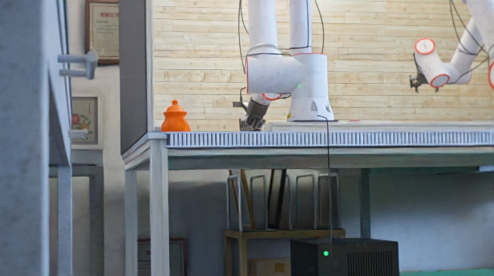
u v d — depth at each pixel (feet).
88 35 13.802
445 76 10.252
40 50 1.488
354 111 12.577
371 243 10.135
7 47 1.477
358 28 12.699
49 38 2.140
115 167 13.811
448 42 13.003
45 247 1.470
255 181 14.272
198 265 13.960
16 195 1.460
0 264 1.445
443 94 12.914
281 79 8.416
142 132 8.320
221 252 14.056
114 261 13.686
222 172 14.169
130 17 9.785
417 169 13.049
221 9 12.259
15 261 1.450
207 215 14.058
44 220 1.469
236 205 13.856
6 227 1.452
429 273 12.087
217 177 14.144
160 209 8.000
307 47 9.296
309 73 8.416
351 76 12.612
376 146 8.525
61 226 7.682
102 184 10.548
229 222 13.867
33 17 1.490
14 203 1.458
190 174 14.055
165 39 12.044
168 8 12.090
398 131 8.408
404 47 12.837
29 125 1.474
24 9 1.488
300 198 14.409
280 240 14.278
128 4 10.086
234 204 14.166
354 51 12.655
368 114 12.622
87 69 3.181
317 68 8.435
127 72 10.310
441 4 13.029
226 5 12.281
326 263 9.993
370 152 8.468
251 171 14.272
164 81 11.991
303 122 8.348
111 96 13.892
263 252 14.201
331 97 12.517
